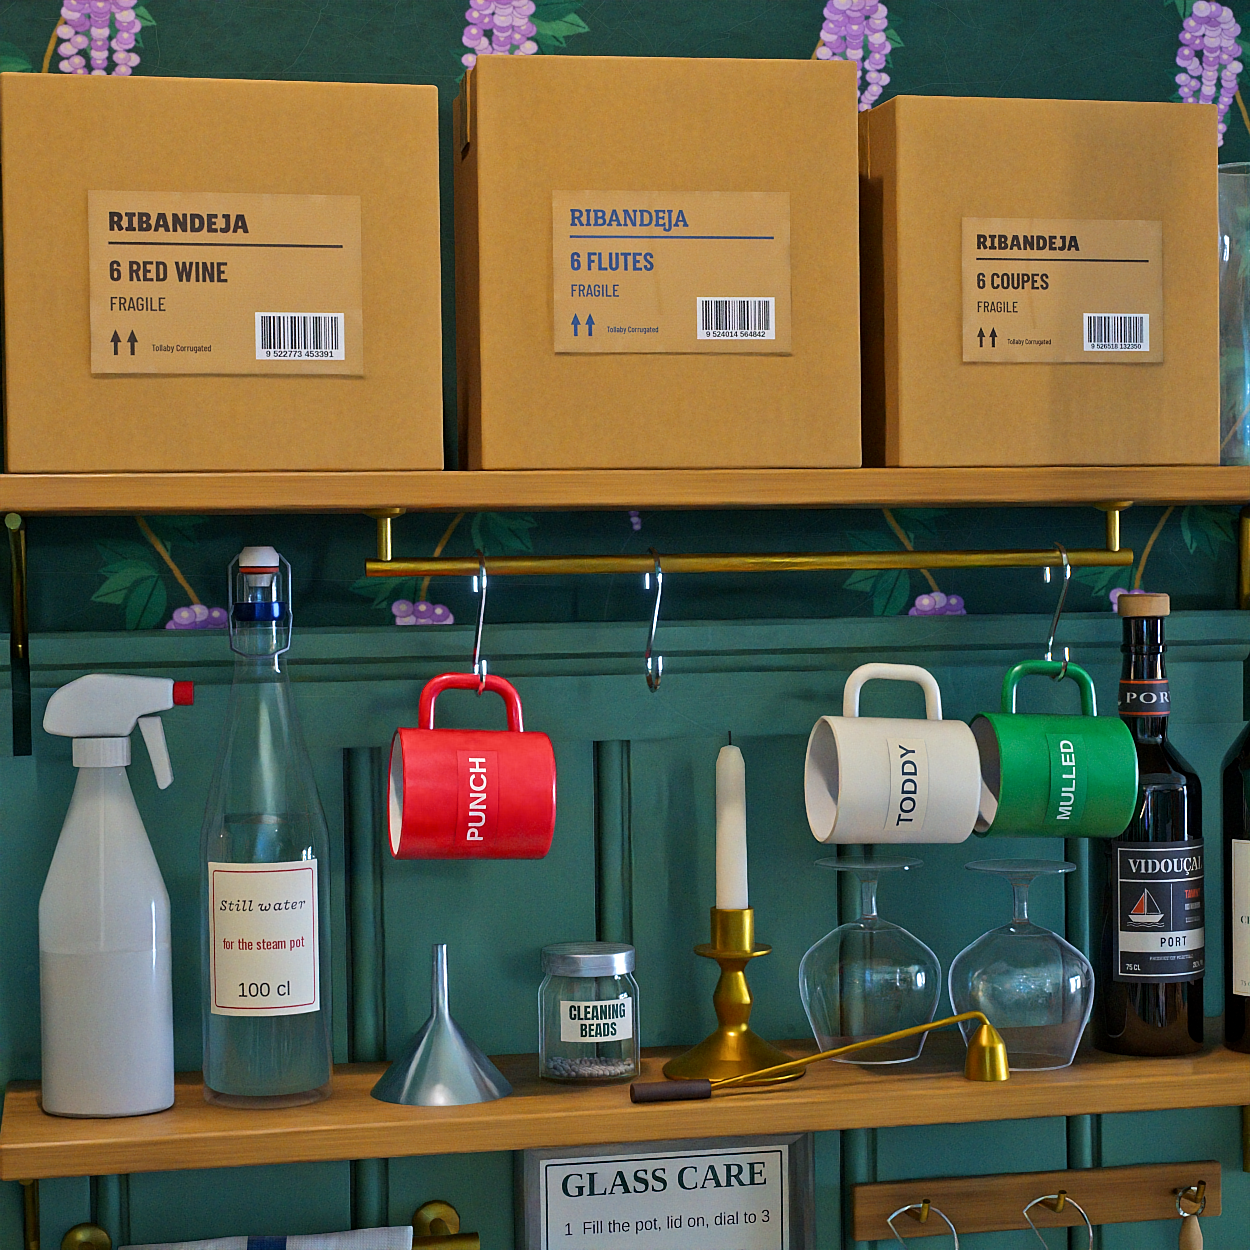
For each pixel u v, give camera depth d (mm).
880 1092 1663
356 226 1583
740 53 1827
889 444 1678
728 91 1626
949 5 1858
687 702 1818
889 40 1849
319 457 1583
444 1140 1601
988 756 1735
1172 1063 1744
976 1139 1885
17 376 1539
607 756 1822
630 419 1622
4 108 1533
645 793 1827
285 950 1631
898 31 1850
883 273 1683
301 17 1763
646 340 1620
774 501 1634
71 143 1542
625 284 1617
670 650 1785
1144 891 1761
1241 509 1906
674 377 1625
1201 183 1697
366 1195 1795
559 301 1611
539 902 1813
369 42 1773
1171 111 1691
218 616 1762
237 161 1566
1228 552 1913
